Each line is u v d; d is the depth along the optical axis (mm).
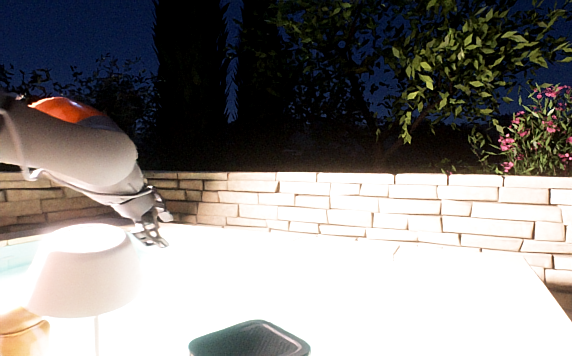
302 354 487
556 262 2116
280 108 7246
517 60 3946
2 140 428
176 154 6405
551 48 4552
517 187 2174
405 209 2453
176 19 6355
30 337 658
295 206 2863
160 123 7049
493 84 4553
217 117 6695
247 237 2194
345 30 4867
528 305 1138
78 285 561
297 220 2798
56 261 557
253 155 7762
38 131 447
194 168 6516
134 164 576
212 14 6530
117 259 598
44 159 462
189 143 6380
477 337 1000
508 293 1245
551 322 1015
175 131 6329
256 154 7742
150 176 3407
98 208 3421
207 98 6434
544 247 2129
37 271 567
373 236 2551
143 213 676
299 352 492
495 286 1317
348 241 2091
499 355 838
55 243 579
